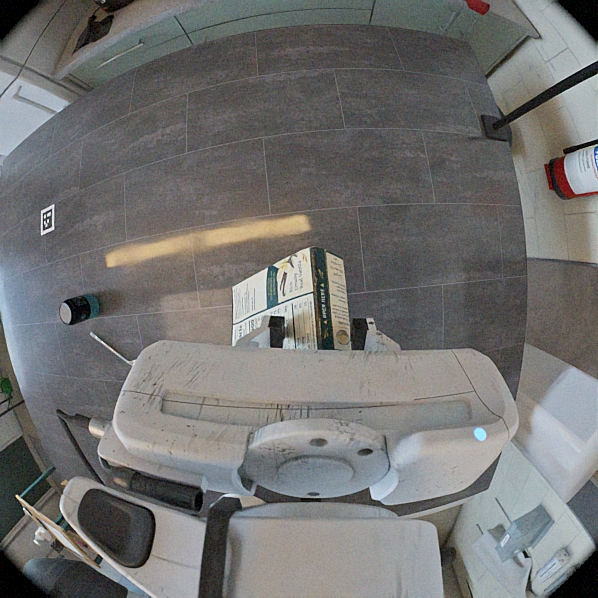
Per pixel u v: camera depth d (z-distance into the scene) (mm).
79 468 670
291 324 205
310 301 199
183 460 95
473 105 466
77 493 56
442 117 479
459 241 516
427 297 535
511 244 508
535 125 721
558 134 603
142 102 499
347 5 550
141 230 542
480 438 85
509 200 495
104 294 566
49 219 548
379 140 496
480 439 85
